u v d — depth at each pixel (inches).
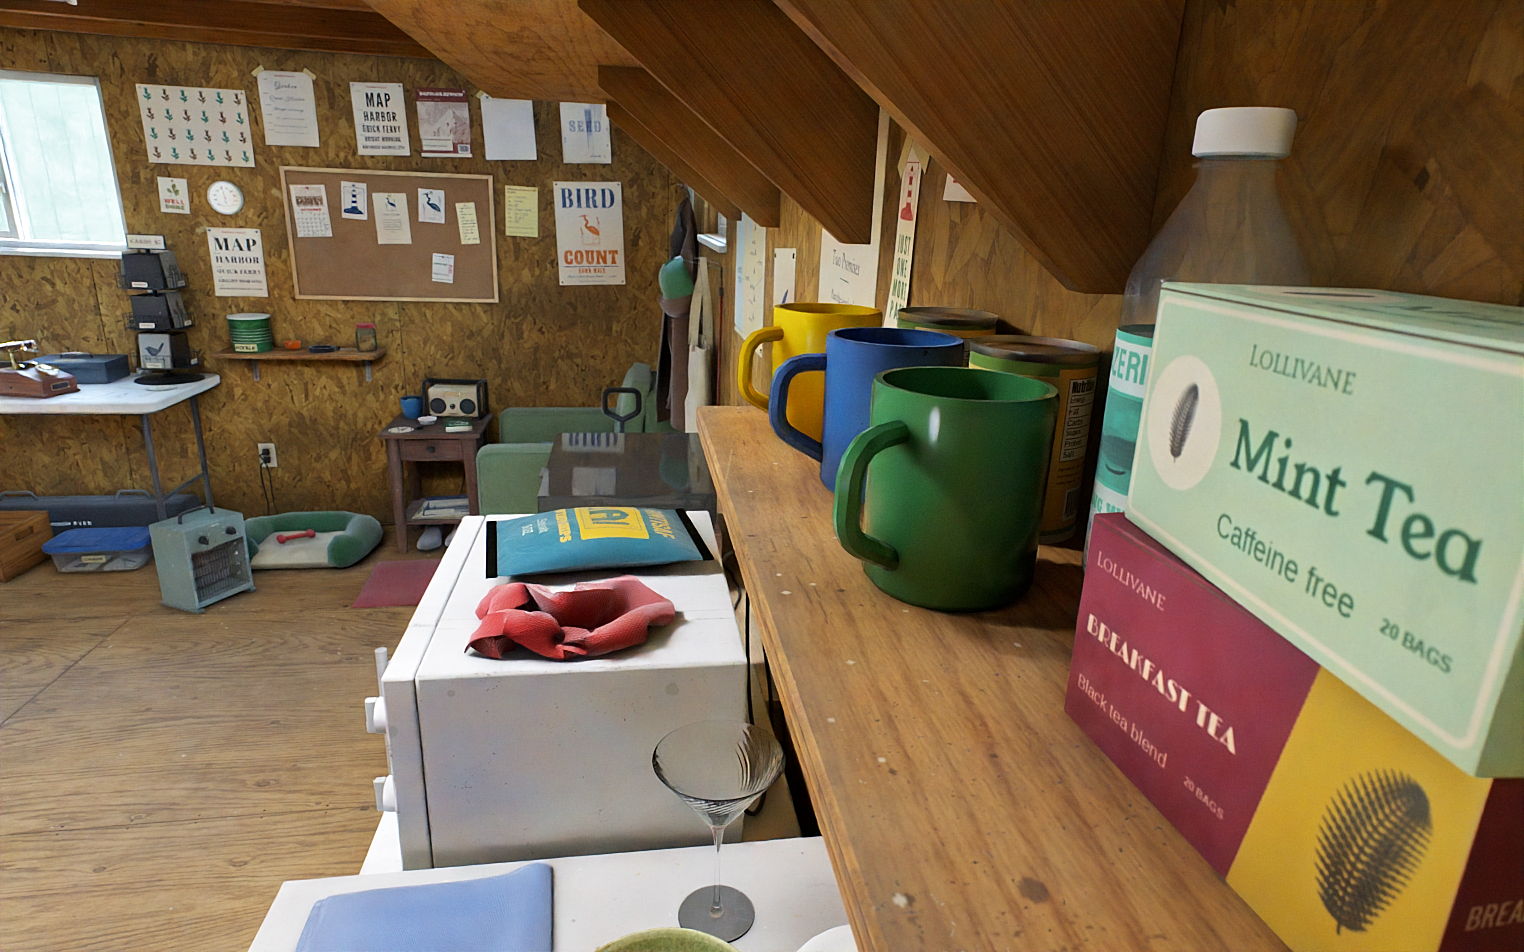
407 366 158.92
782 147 34.90
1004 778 10.58
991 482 14.09
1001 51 15.58
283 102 143.20
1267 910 8.48
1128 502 10.93
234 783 92.30
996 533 14.42
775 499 20.32
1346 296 9.26
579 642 34.42
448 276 155.09
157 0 123.01
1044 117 16.06
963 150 15.98
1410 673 6.54
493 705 33.72
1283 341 8.02
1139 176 16.70
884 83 15.40
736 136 34.48
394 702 33.02
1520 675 5.78
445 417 158.07
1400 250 11.57
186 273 144.48
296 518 153.21
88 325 148.09
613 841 36.50
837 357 19.78
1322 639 7.46
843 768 10.64
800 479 21.89
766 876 34.90
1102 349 18.88
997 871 9.06
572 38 45.41
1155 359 10.32
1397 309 8.10
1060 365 17.08
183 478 157.98
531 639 33.86
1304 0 13.17
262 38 138.94
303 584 139.28
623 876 34.56
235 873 80.29
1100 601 11.11
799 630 14.09
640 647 35.71
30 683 109.10
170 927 74.30
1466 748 6.06
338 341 155.62
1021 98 15.88
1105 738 11.07
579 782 35.38
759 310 68.06
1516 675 5.78
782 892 34.11
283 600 133.59
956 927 8.33
